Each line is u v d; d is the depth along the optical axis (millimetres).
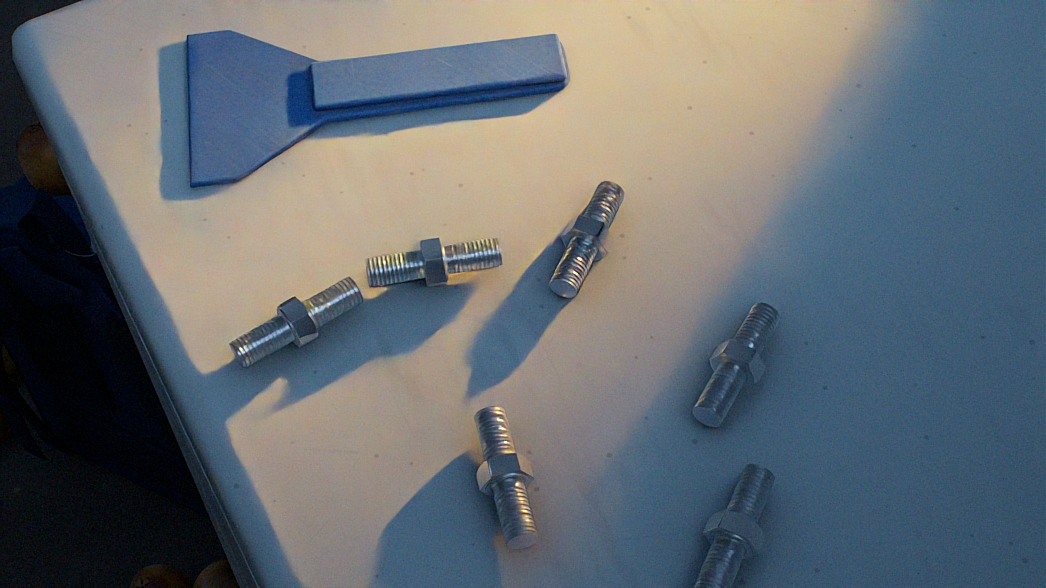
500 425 562
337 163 657
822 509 555
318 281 621
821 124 661
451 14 706
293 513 560
